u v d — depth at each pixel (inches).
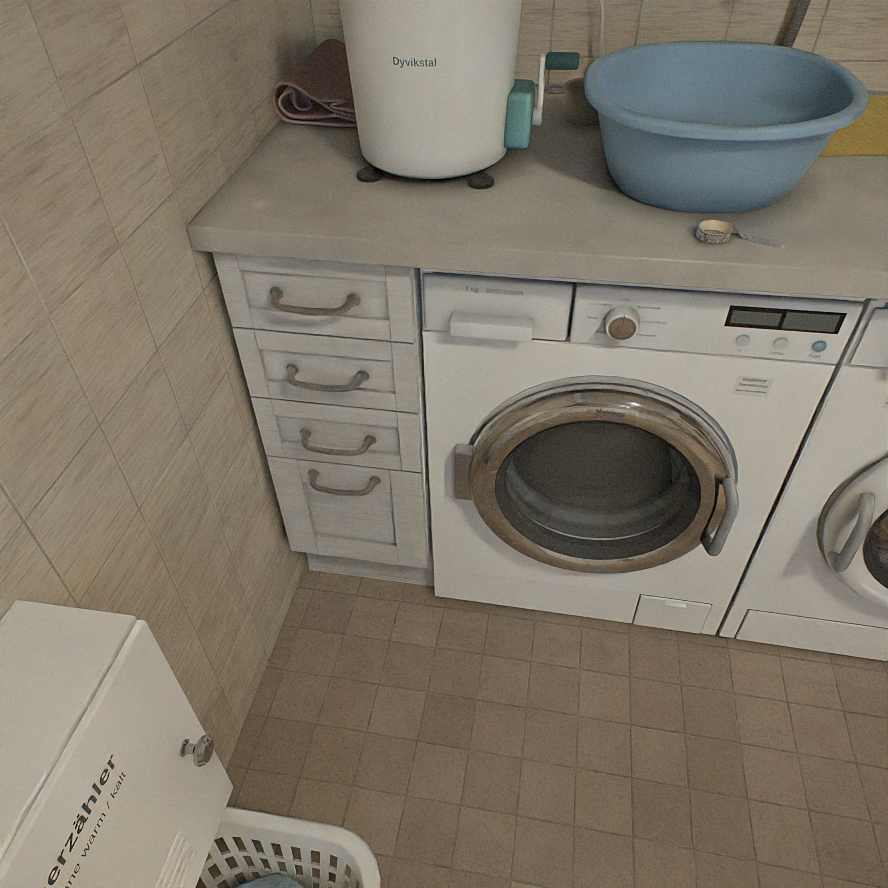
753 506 49.19
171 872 33.68
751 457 46.29
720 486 46.00
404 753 54.12
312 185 42.93
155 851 32.11
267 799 52.01
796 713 55.91
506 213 39.93
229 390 47.07
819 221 38.38
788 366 41.28
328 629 61.83
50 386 30.42
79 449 32.70
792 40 49.22
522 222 39.14
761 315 39.18
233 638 52.16
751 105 44.51
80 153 30.86
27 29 27.47
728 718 55.67
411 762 53.65
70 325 31.25
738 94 44.66
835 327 38.96
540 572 58.25
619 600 59.08
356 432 49.97
